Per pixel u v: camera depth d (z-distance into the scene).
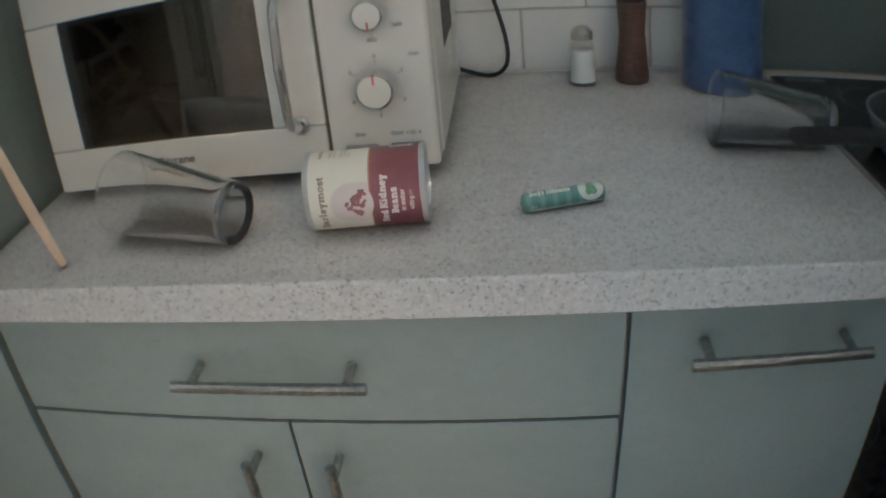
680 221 0.656
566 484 0.769
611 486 0.766
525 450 0.747
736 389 0.687
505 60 1.090
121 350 0.732
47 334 0.734
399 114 0.753
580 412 0.716
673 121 0.885
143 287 0.642
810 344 0.653
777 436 0.715
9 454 0.854
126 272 0.669
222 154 0.792
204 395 0.751
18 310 0.673
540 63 1.113
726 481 0.752
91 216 0.799
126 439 0.802
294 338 0.700
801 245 0.598
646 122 0.887
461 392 0.715
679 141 0.825
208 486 0.826
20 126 0.801
